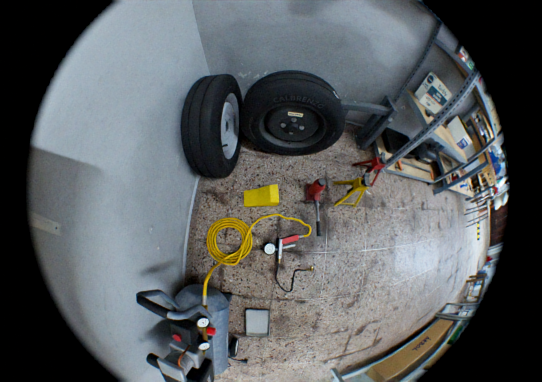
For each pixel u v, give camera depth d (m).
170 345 0.253
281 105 0.598
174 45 0.346
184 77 0.514
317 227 0.741
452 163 0.827
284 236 0.848
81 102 0.100
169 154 0.560
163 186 0.543
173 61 0.394
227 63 0.674
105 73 0.134
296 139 0.846
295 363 0.539
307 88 0.492
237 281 0.760
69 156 0.110
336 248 0.821
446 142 0.412
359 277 0.754
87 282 0.121
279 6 0.323
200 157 0.567
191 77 0.569
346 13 0.279
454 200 0.910
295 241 0.838
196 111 0.476
